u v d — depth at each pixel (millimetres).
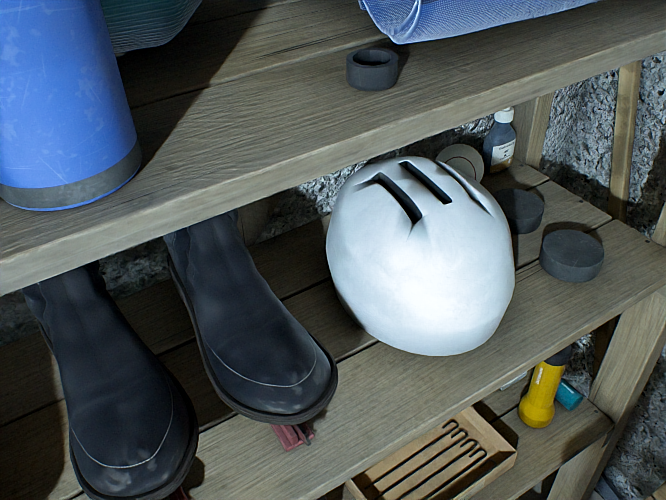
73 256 284
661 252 778
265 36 466
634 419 1284
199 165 323
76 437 488
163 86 402
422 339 640
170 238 595
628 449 1332
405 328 635
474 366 648
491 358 655
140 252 765
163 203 297
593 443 1068
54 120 265
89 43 263
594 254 742
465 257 597
